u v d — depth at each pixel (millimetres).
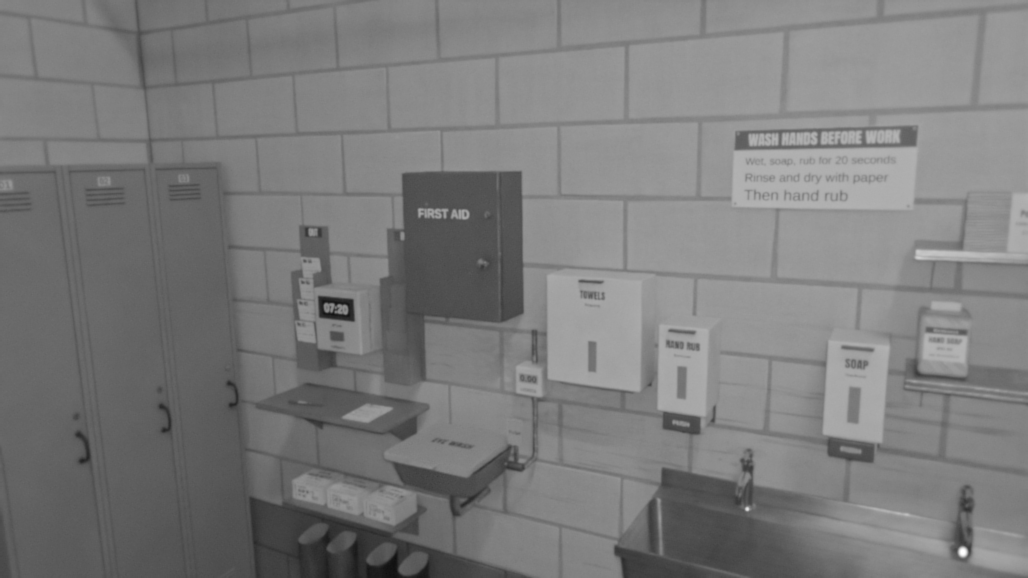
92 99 2774
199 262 2708
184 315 2668
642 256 2076
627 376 2016
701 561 2012
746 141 1888
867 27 1723
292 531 2973
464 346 2420
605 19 2017
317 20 2489
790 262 1890
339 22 2445
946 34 1652
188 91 2842
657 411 2132
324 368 2668
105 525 2456
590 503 2289
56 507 2304
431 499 2594
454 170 2327
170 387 2637
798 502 1966
